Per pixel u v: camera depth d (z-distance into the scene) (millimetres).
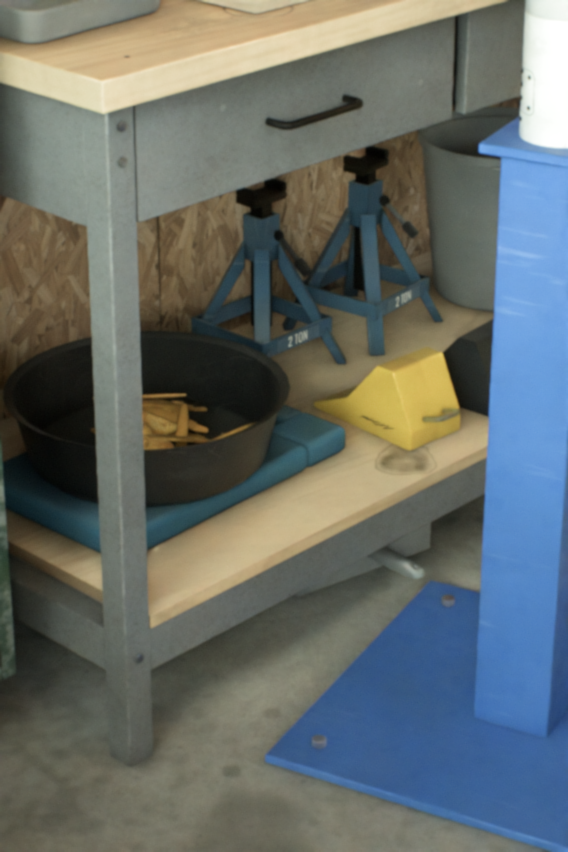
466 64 2586
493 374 2388
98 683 2689
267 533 2644
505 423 2406
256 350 2825
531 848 2374
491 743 2545
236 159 2329
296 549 2628
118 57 2181
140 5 2322
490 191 3207
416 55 2507
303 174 3319
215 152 2300
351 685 2664
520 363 2365
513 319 2347
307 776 2502
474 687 2660
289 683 2690
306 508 2707
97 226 2228
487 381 2940
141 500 2383
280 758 2515
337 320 3286
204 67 2202
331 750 2531
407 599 2887
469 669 2699
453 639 2767
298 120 2338
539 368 2356
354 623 2828
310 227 3372
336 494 2743
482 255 3270
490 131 3429
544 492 2416
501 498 2448
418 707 2618
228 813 2434
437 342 3207
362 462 2829
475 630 2788
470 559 2991
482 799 2440
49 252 2965
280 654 2755
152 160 2232
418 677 2681
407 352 3171
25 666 2725
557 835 2376
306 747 2537
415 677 2681
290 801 2456
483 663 2555
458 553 3007
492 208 3221
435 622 2807
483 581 2507
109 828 2406
